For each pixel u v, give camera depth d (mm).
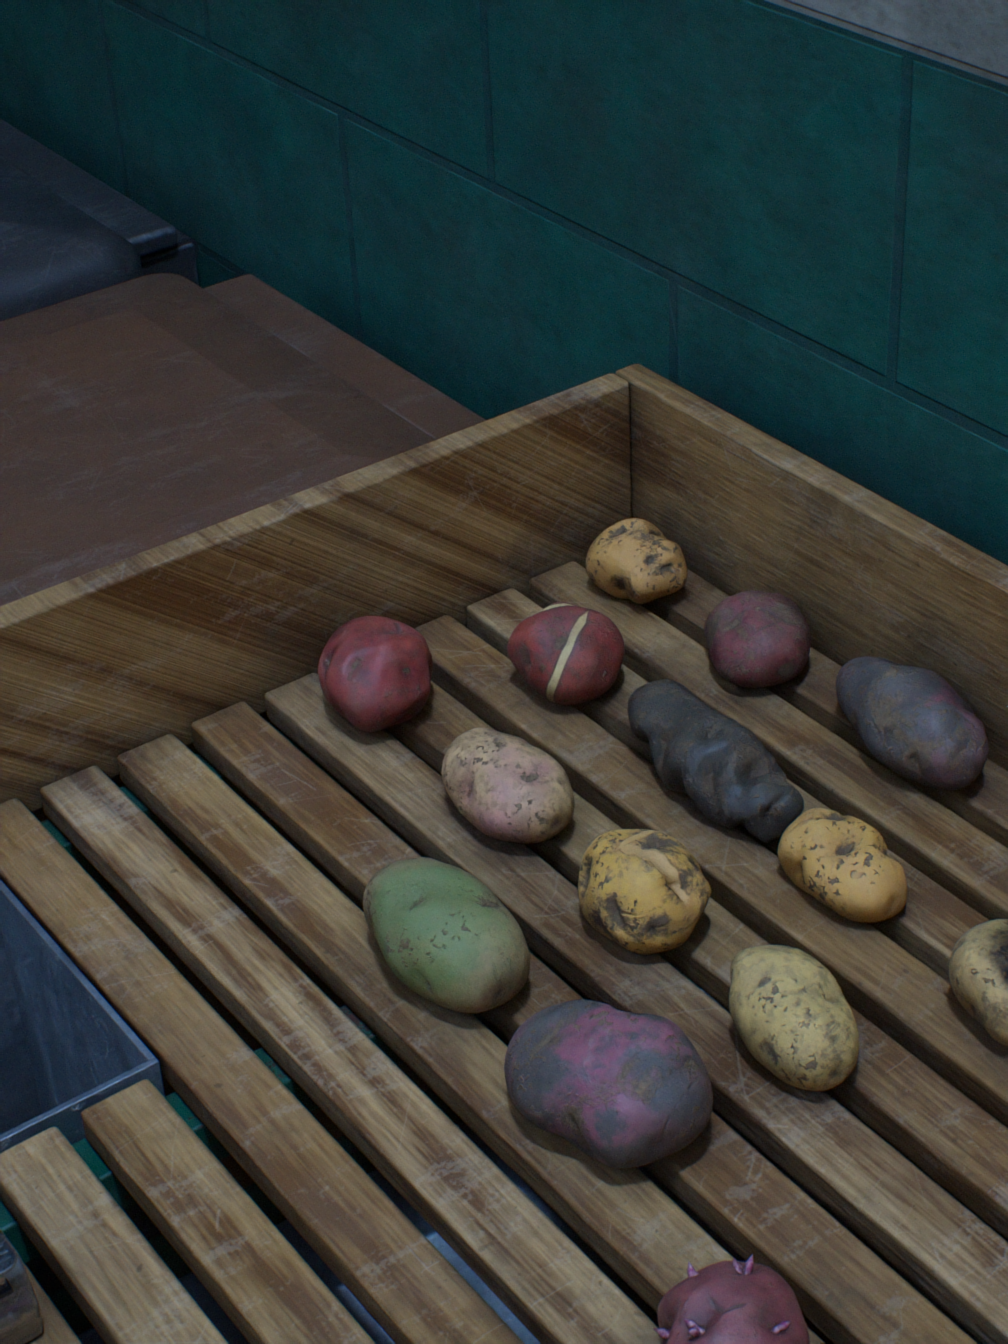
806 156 1321
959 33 1187
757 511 1402
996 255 1224
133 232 1919
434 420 1618
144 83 2010
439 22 1587
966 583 1265
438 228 1689
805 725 1330
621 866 1150
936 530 1293
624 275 1515
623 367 1555
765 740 1321
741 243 1400
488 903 1137
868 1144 1056
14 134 2121
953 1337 963
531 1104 1045
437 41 1598
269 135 1853
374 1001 1152
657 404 1448
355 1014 1175
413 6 1607
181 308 1744
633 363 1544
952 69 1201
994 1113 1089
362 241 1790
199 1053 1126
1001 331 1242
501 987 1117
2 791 1305
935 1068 1116
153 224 1932
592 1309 984
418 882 1144
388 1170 1069
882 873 1167
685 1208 1245
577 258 1553
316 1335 979
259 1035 1150
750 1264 942
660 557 1422
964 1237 1008
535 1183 1060
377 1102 1093
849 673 1298
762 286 1399
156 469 1523
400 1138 1073
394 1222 1030
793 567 1392
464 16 1559
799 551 1381
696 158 1406
